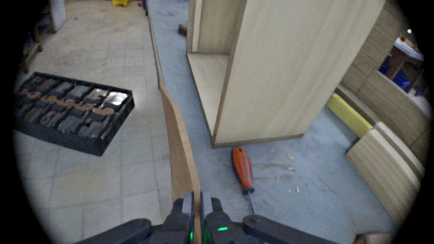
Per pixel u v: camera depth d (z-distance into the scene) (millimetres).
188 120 350
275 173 298
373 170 297
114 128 1224
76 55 1871
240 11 175
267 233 77
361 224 253
